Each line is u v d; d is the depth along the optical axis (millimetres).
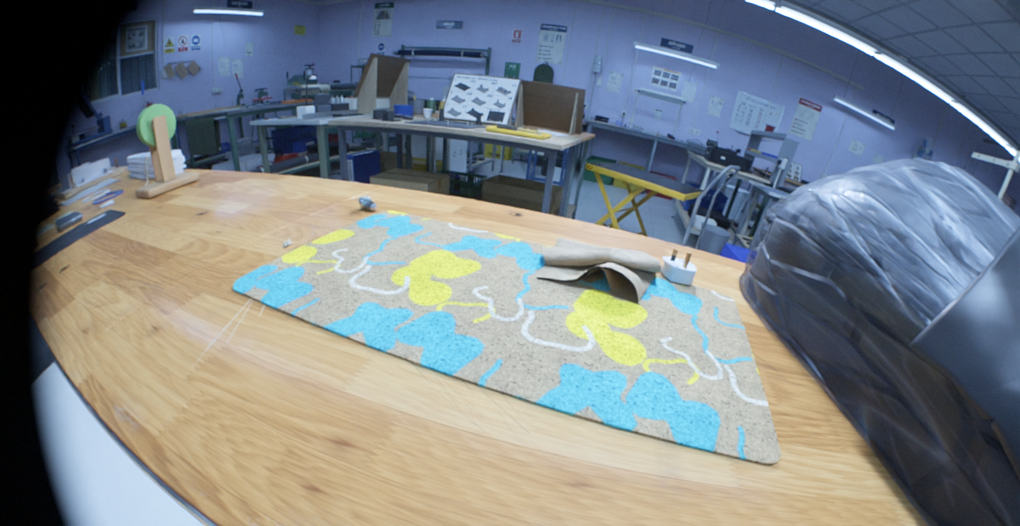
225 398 179
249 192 513
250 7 2762
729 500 208
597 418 245
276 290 285
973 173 4079
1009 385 151
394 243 414
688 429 252
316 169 3400
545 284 395
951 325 198
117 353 162
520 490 191
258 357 218
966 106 2262
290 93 4292
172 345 195
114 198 414
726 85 4369
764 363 353
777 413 289
